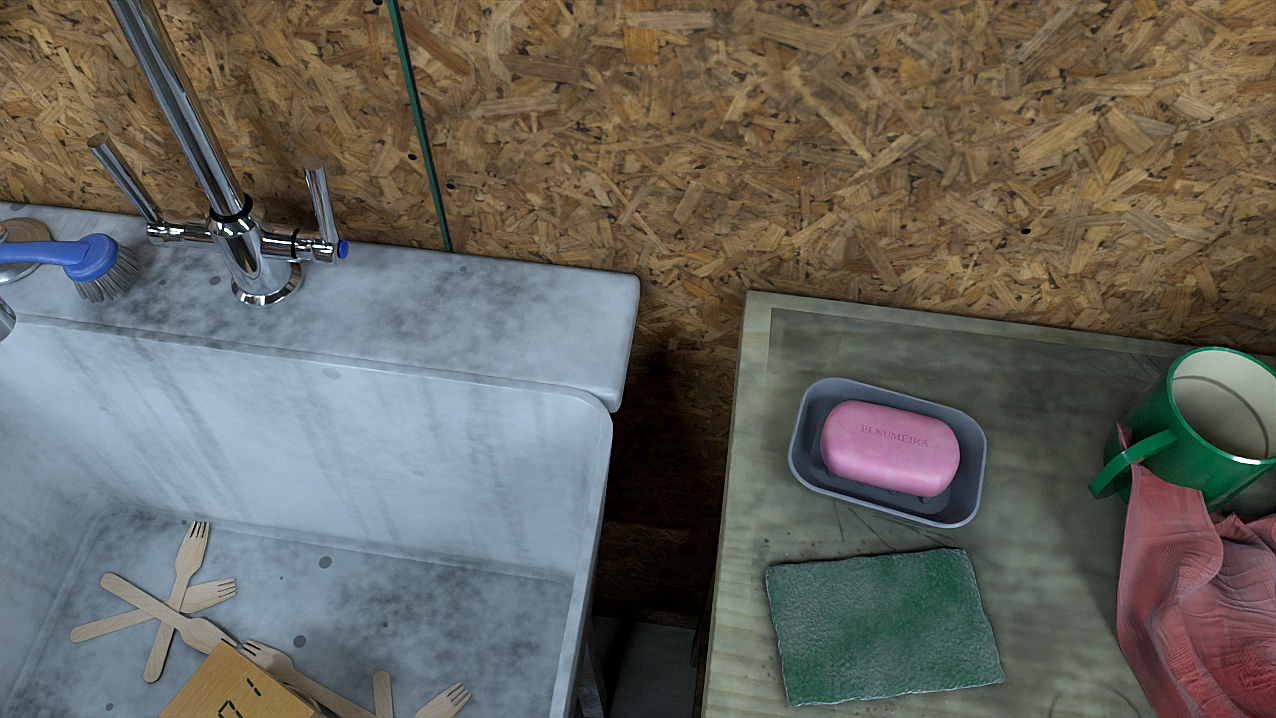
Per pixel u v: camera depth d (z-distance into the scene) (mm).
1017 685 527
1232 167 531
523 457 713
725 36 512
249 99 605
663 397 846
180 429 762
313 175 570
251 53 572
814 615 541
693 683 1360
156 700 811
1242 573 535
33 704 806
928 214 603
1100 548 575
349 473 779
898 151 563
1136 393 640
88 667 826
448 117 594
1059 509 590
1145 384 644
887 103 534
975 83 512
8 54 600
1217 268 602
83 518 889
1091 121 521
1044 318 673
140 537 898
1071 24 472
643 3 502
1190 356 546
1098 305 652
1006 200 582
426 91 578
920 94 525
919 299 677
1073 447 615
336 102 597
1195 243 587
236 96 605
